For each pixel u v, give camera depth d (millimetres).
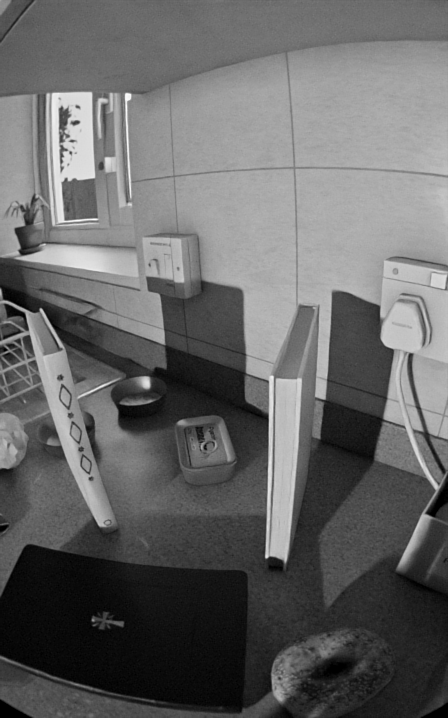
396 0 169
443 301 308
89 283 781
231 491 422
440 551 244
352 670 181
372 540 332
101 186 1034
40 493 411
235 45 319
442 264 326
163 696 169
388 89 290
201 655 208
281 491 275
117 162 964
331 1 195
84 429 315
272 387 237
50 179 1271
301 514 380
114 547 343
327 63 316
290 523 281
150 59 343
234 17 242
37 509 384
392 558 305
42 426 508
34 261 995
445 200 301
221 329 561
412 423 402
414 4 167
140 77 411
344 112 332
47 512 382
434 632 211
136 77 408
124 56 319
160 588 270
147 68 376
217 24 258
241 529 367
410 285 326
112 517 359
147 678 184
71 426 305
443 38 216
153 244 546
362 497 392
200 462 435
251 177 439
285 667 190
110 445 507
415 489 389
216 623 237
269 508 280
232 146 439
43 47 238
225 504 403
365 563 306
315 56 320
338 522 363
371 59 284
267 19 246
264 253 467
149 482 439
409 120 291
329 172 372
